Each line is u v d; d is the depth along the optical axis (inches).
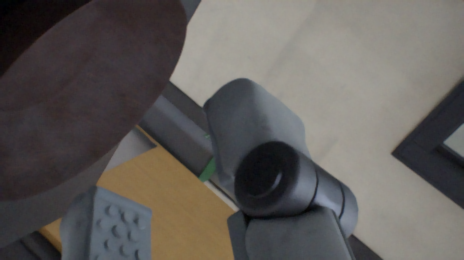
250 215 2.74
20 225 18.95
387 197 46.06
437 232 44.89
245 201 2.77
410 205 45.32
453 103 41.18
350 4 43.23
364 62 43.90
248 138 3.06
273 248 2.53
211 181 129.21
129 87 15.12
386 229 46.90
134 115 15.42
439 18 40.52
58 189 19.39
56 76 13.53
